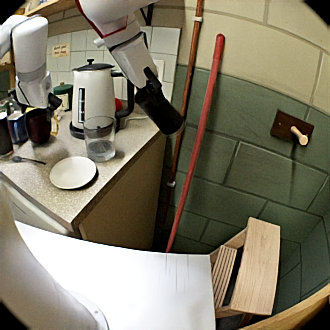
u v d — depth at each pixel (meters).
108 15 0.179
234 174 0.784
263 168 0.719
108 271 0.267
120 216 0.581
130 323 0.200
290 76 0.504
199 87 0.655
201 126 0.653
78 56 0.732
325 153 0.569
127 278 0.263
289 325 0.230
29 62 0.259
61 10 0.595
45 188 0.390
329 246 0.542
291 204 0.743
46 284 0.089
